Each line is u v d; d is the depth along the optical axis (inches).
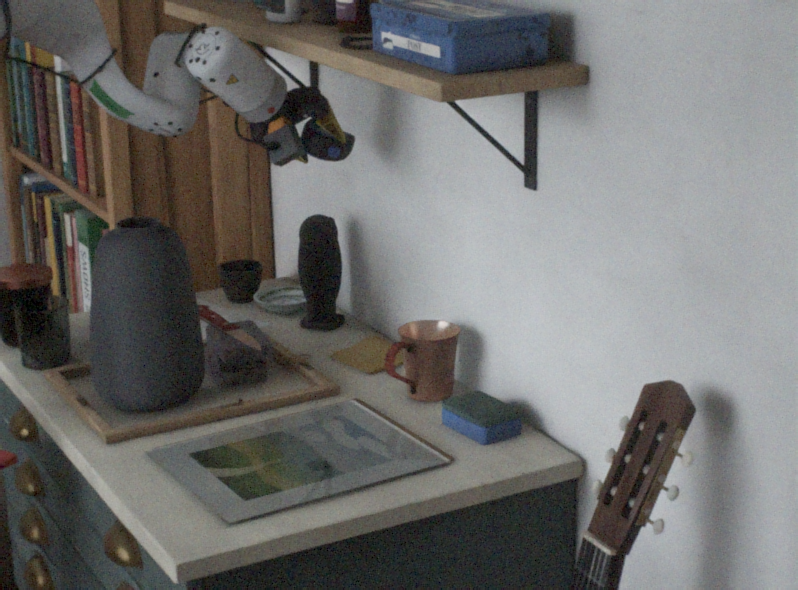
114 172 99.11
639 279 69.45
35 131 116.23
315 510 70.40
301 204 100.99
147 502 71.48
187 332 80.70
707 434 66.89
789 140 59.41
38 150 116.59
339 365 88.04
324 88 95.10
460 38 67.82
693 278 66.00
